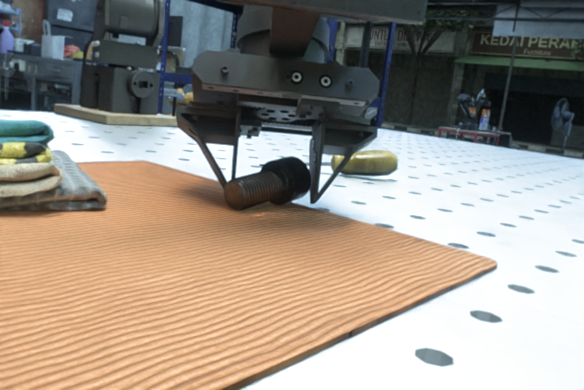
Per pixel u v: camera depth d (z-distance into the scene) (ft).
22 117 2.440
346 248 0.926
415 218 1.330
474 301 0.768
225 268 0.750
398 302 0.703
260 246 0.875
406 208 1.404
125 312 0.575
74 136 2.011
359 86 1.099
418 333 0.635
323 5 0.897
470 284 0.843
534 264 1.008
